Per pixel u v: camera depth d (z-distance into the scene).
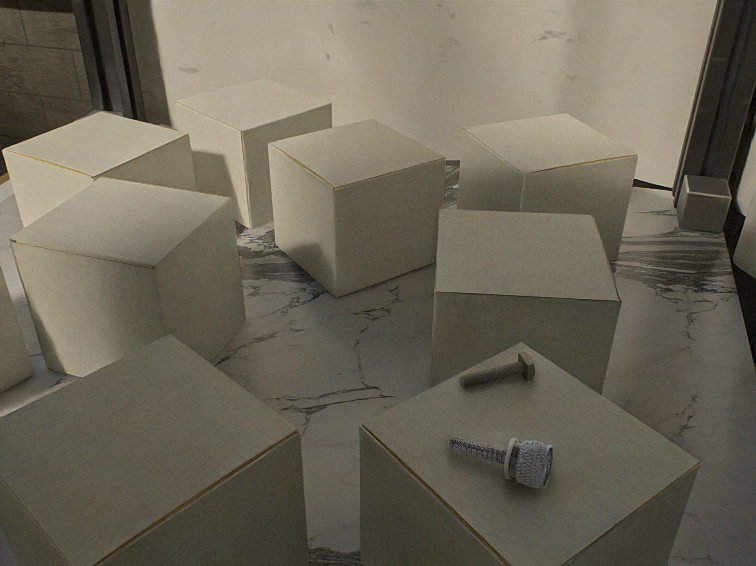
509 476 0.290
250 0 0.768
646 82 0.701
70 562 0.261
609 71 0.711
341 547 0.377
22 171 0.573
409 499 0.304
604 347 0.418
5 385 0.474
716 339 0.526
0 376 0.469
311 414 0.460
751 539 0.382
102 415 0.324
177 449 0.306
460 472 0.296
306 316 0.548
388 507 0.322
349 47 0.756
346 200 0.528
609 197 0.579
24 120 3.180
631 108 0.720
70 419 0.322
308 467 0.423
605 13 0.685
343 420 0.455
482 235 0.461
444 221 0.477
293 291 0.576
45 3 2.854
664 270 0.604
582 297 0.403
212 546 0.302
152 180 0.583
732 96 0.633
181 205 0.477
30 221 0.600
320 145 0.581
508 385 0.342
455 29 0.722
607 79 0.715
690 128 0.678
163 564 0.285
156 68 0.836
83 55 0.784
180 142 0.598
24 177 0.575
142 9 0.804
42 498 0.285
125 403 0.331
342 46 0.761
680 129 0.706
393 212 0.559
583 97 0.723
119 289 0.433
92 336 0.462
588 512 0.280
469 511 0.279
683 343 0.522
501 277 0.420
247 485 0.304
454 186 0.736
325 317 0.547
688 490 0.309
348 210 0.533
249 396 0.335
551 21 0.687
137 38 0.828
